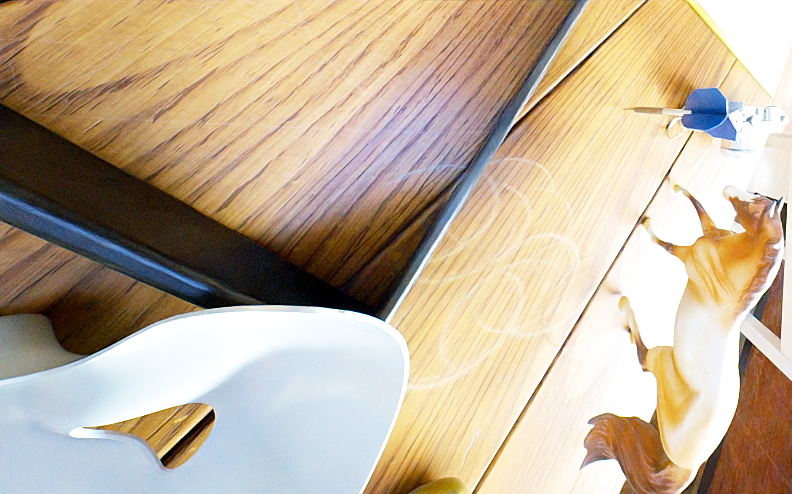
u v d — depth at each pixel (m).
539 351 0.186
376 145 0.138
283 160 0.119
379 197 0.138
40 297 0.087
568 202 0.204
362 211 0.134
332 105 0.129
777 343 0.442
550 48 0.173
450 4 0.161
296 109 0.122
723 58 0.344
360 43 0.136
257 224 0.114
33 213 0.076
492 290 0.169
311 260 0.123
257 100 0.115
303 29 0.124
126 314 0.096
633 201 0.243
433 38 0.155
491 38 0.174
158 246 0.089
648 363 0.178
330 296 0.121
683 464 0.140
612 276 0.226
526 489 0.178
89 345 0.092
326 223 0.127
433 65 0.154
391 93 0.143
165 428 0.100
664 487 0.143
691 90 0.301
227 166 0.110
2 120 0.081
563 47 0.205
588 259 0.213
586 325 0.210
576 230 0.207
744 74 0.376
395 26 0.145
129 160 0.097
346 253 0.130
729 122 0.128
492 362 0.168
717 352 0.153
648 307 0.250
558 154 0.200
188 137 0.105
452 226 0.157
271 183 0.117
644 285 0.248
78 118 0.092
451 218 0.137
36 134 0.085
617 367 0.226
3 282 0.084
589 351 0.211
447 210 0.136
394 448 0.139
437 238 0.133
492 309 0.169
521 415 0.179
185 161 0.104
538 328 0.186
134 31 0.099
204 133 0.107
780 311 1.039
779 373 0.915
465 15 0.165
